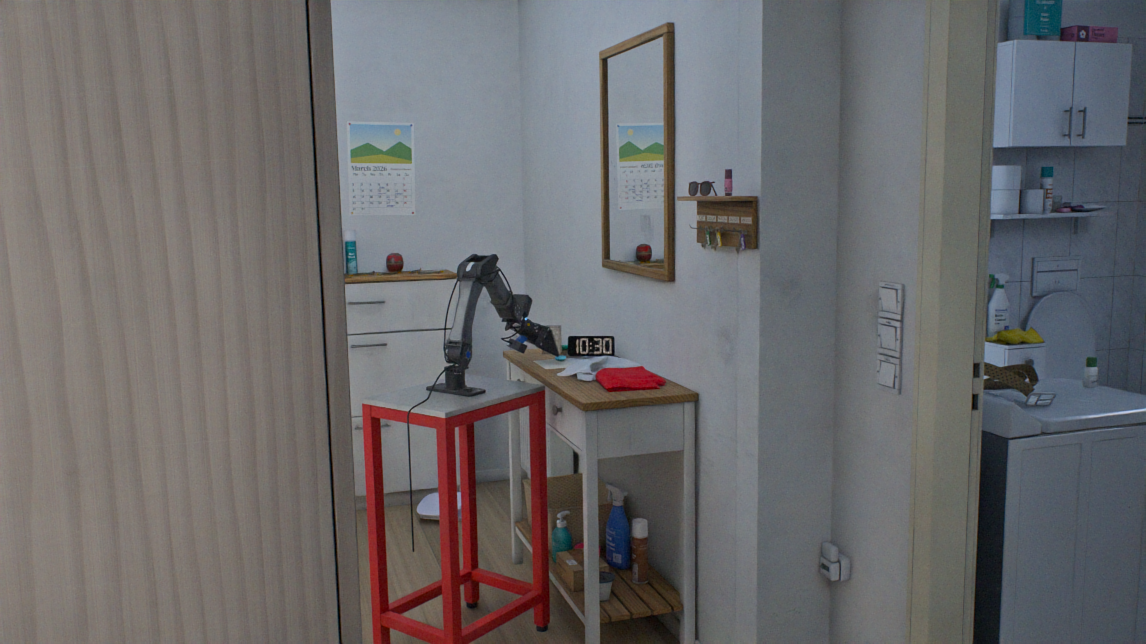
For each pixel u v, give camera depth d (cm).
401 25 429.7
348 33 423.4
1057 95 381.3
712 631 278.0
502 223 454.8
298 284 77.6
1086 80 384.6
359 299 414.5
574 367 309.1
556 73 392.7
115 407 74.6
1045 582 236.4
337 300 78.9
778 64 233.3
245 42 74.1
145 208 73.5
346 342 79.5
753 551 250.7
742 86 241.9
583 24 356.7
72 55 70.7
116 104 72.0
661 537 311.7
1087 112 386.7
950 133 202.3
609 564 317.0
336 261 78.4
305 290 77.8
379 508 287.9
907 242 217.4
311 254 77.6
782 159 236.8
